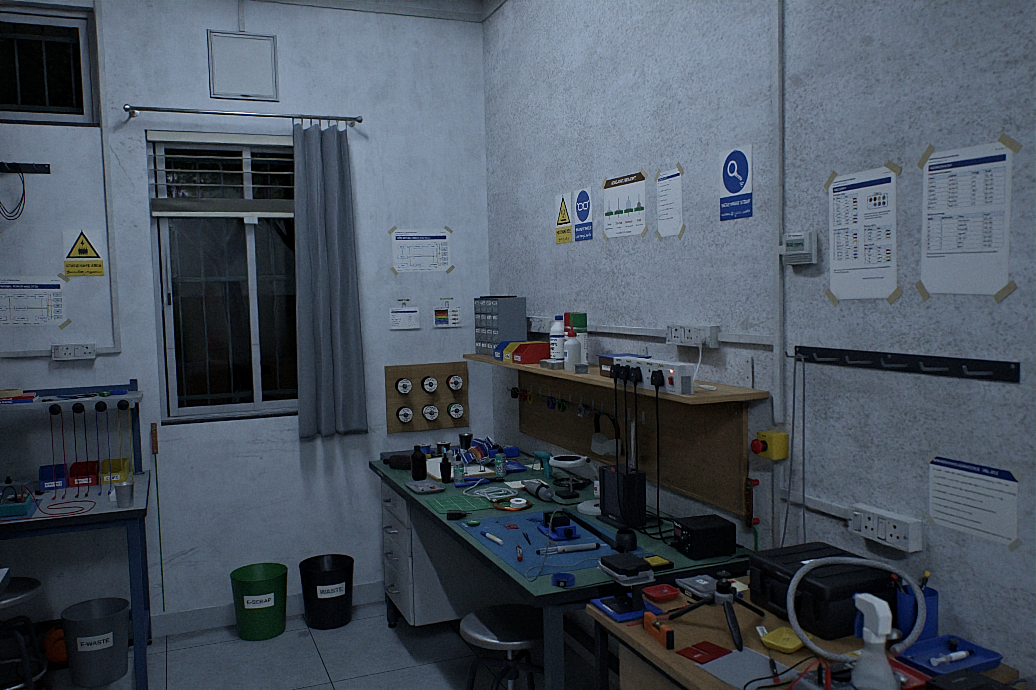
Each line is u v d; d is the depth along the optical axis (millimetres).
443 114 4224
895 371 1941
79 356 3656
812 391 2196
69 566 3717
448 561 3502
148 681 3410
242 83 3866
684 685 1684
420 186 4201
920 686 1590
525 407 3959
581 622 3549
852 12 2006
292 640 3779
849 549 2102
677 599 2096
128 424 3773
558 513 2675
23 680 3435
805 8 2150
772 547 2376
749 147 2378
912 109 1860
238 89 3862
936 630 1810
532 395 3748
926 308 1852
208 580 3935
